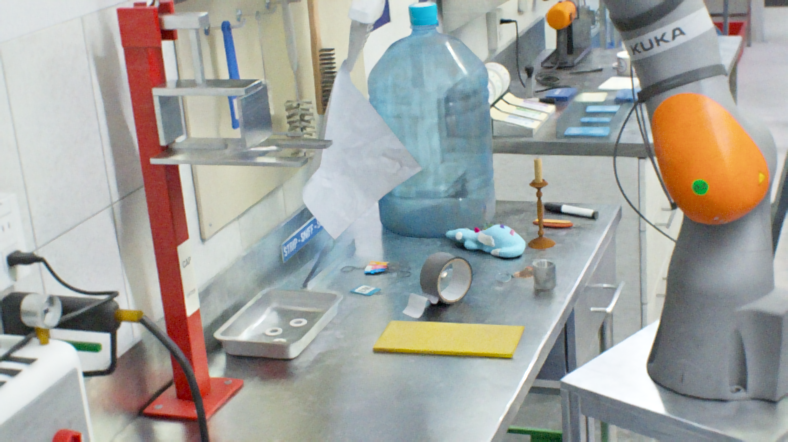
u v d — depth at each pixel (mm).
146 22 1825
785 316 1917
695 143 1851
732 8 8254
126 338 2010
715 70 1872
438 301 2376
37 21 1761
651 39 1880
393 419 1944
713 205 1860
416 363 2127
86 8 1870
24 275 1700
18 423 1404
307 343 2223
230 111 2195
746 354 1959
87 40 1876
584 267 2479
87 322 1629
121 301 1991
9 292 1725
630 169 3316
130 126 1997
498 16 3869
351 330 2281
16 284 1739
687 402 1973
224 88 1817
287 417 1979
